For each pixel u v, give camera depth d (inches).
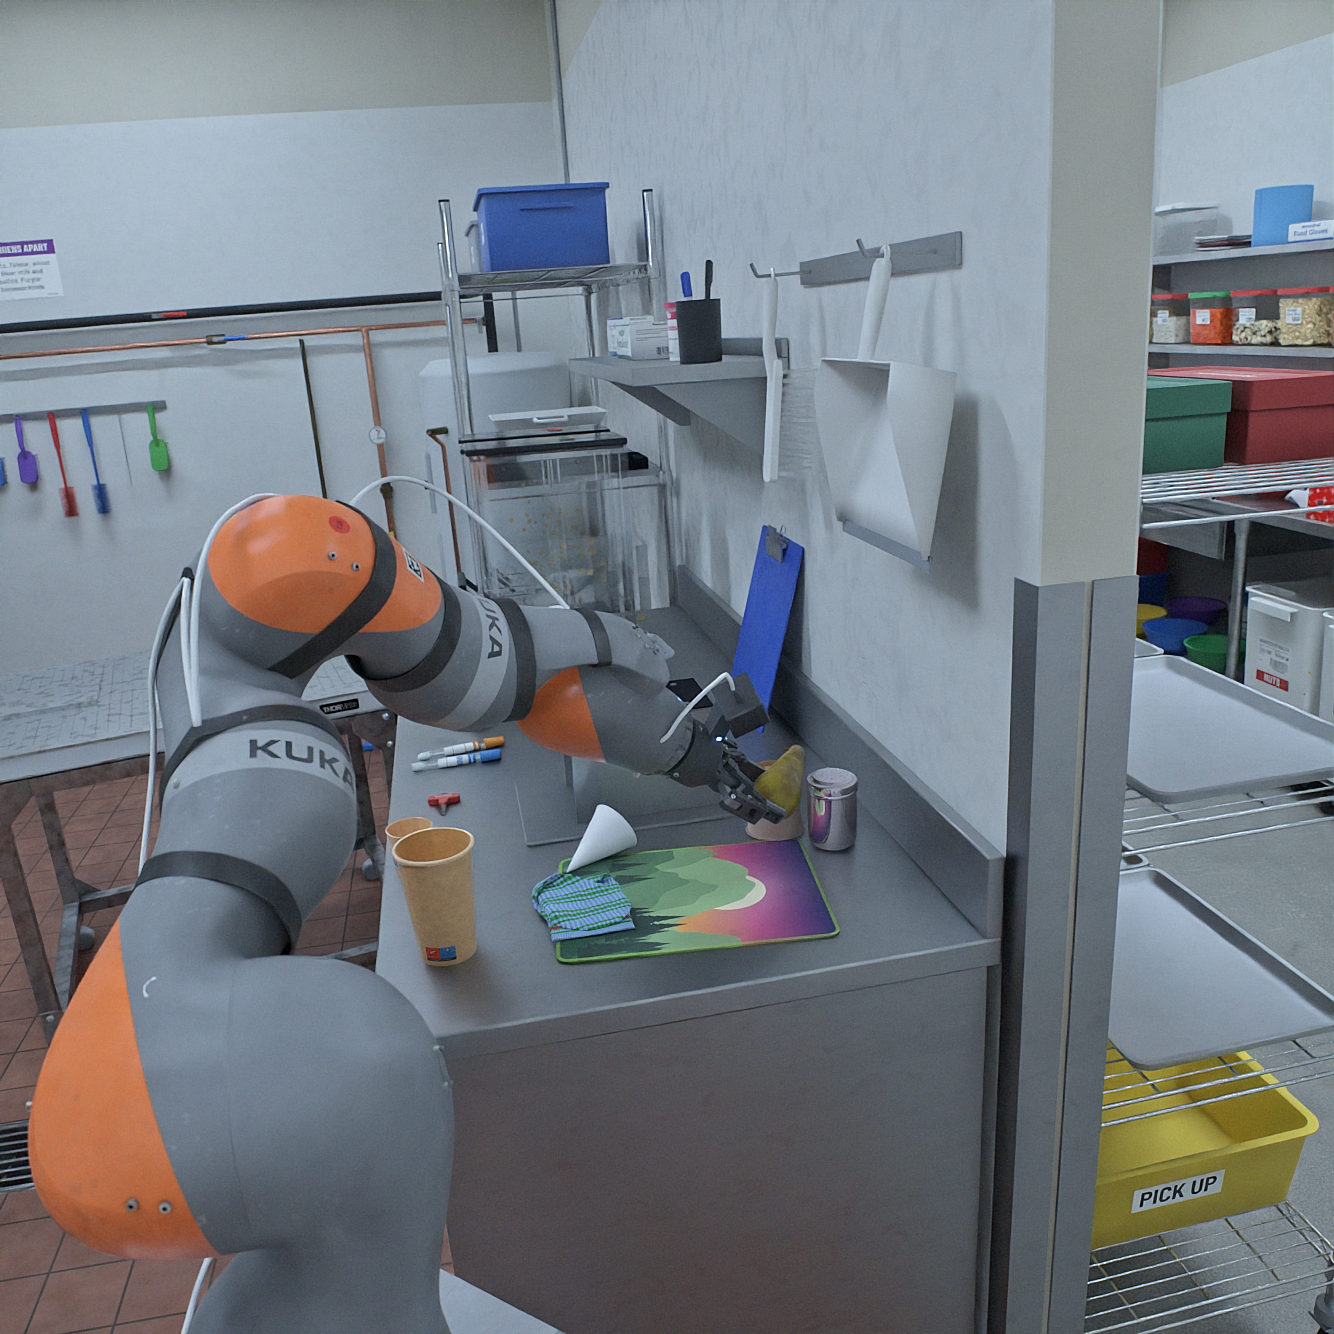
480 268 125.99
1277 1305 69.13
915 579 53.62
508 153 165.95
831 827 56.04
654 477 118.95
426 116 162.31
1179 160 181.24
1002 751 46.75
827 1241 51.46
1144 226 39.03
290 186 161.38
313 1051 24.78
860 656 62.57
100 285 160.04
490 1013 45.09
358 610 35.52
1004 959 48.79
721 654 91.12
